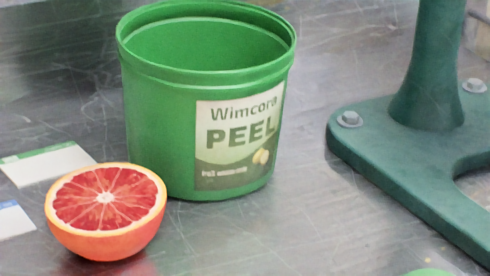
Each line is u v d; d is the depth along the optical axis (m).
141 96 0.781
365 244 0.773
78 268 0.735
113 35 0.902
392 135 0.872
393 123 0.888
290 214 0.800
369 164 0.838
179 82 0.756
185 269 0.739
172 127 0.778
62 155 0.850
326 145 0.886
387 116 0.898
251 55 0.860
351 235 0.781
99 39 0.897
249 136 0.788
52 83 0.892
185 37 0.863
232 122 0.775
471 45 1.098
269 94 0.782
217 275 0.735
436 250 0.771
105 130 0.891
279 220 0.793
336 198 0.821
